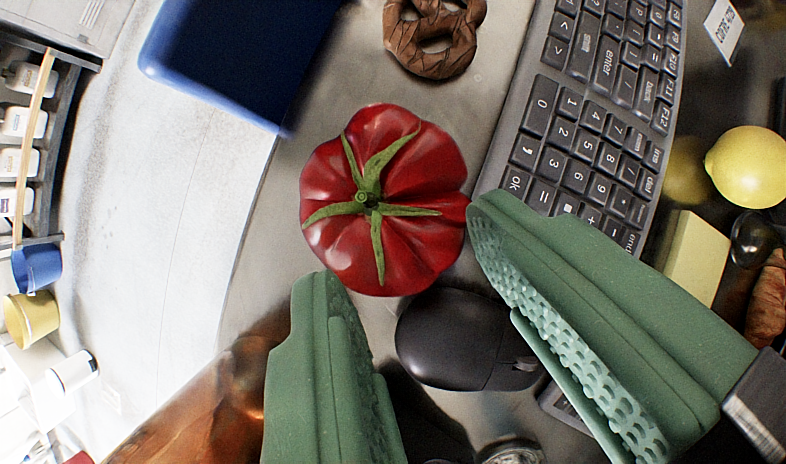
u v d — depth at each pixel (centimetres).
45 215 86.8
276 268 19.4
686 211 16.7
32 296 93.9
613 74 14.4
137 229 98.4
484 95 17.1
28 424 103.4
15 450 86.0
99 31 74.8
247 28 13.3
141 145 93.2
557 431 20.5
